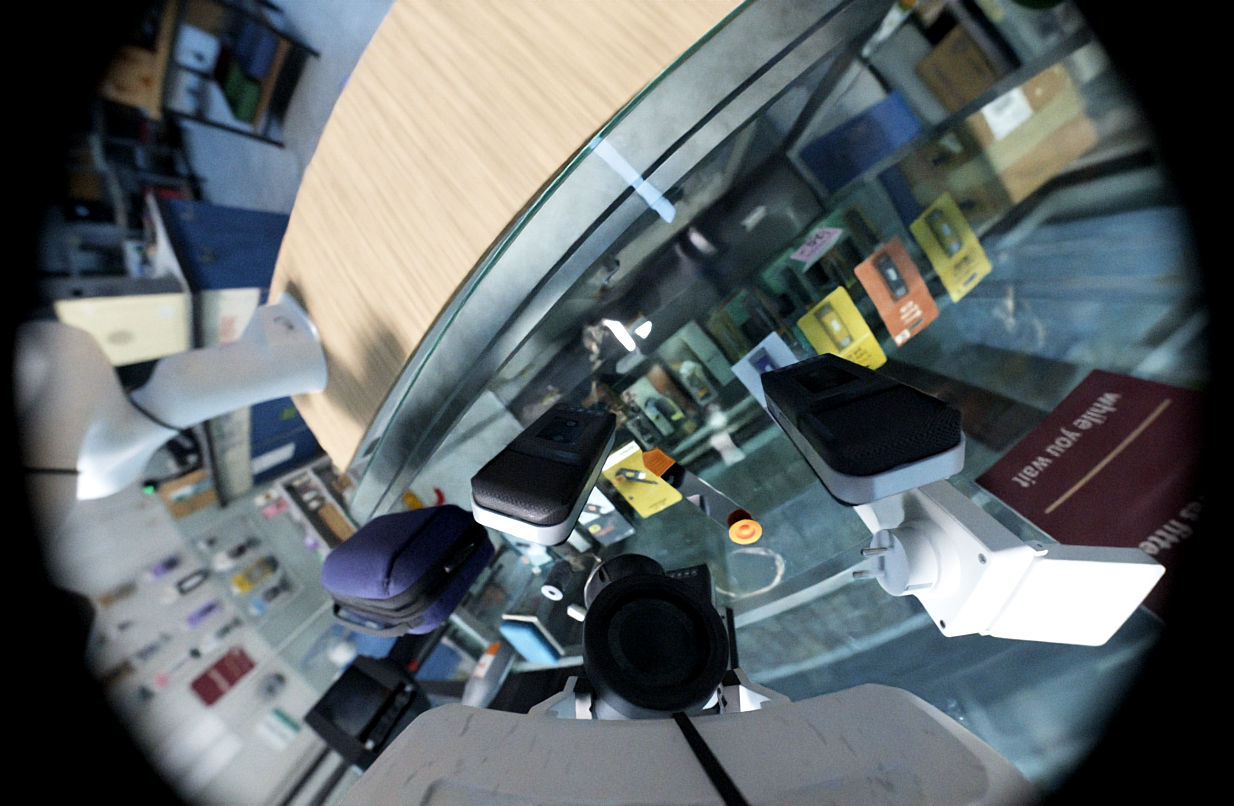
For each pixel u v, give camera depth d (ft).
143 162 4.048
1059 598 0.211
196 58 3.971
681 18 0.625
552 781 0.179
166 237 1.678
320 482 6.085
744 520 0.754
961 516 0.334
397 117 0.908
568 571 0.969
